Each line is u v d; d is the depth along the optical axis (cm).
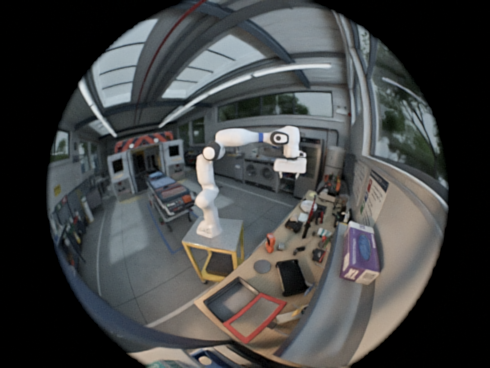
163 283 109.3
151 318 57.3
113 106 161.9
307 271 59.1
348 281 22.5
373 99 61.4
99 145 361.9
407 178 17.7
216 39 85.9
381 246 24.7
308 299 42.6
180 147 449.5
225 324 29.3
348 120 215.7
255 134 75.6
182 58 103.9
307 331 13.1
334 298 19.3
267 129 377.9
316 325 13.9
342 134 241.7
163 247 167.3
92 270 56.6
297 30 52.9
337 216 101.9
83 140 140.1
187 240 90.4
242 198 337.5
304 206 118.7
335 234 44.5
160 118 568.6
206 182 81.1
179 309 83.0
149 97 243.3
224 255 132.9
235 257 87.9
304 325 14.5
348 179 197.1
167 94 291.6
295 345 10.3
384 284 12.2
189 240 90.7
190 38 67.6
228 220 118.0
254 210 283.2
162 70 134.6
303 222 103.4
